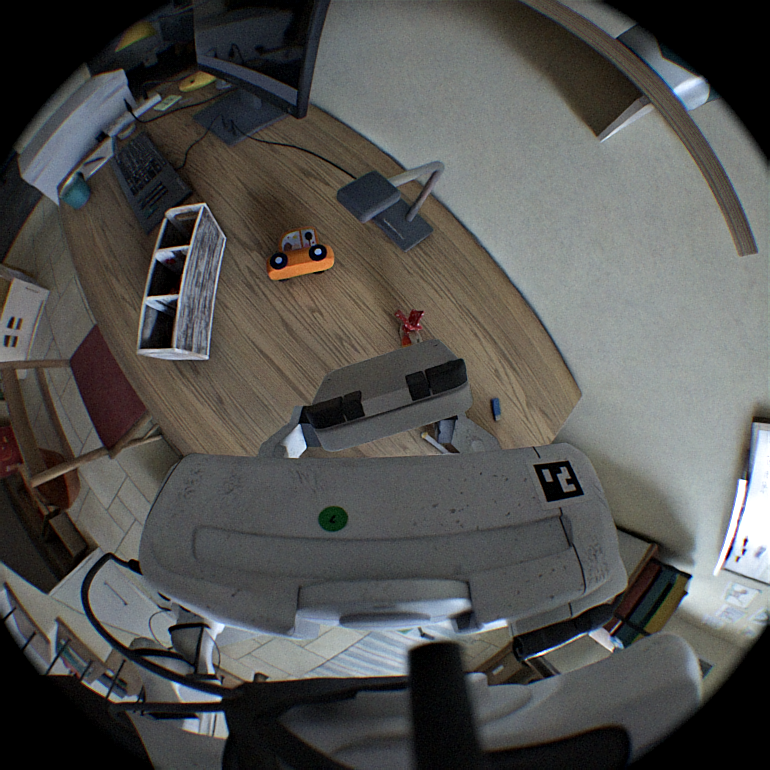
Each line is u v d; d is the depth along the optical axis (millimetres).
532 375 600
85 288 372
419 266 537
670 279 264
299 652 1219
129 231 394
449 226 549
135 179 363
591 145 217
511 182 391
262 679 1112
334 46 267
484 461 117
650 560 657
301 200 483
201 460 115
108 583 800
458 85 267
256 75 273
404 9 131
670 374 370
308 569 83
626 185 224
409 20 157
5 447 503
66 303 862
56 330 849
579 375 640
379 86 349
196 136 407
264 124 437
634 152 169
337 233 502
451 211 572
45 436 831
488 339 572
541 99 205
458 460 118
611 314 430
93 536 924
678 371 347
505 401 585
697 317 250
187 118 388
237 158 443
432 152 452
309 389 501
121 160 336
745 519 211
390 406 135
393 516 98
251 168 453
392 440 535
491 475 111
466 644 1457
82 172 293
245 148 444
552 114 218
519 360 591
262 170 459
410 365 158
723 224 114
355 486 109
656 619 430
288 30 148
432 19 142
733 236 54
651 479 589
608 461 757
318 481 110
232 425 473
